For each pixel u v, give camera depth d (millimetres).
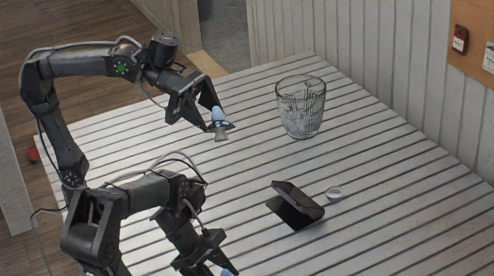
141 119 2115
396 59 2088
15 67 4313
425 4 1854
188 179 1296
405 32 1993
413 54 1992
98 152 1976
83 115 3695
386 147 1880
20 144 3496
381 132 1951
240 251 1575
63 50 4460
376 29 2137
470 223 1581
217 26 4554
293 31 2717
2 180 2704
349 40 2322
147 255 1586
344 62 2404
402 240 1556
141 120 2109
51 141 1633
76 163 1667
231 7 4822
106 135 2052
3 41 4712
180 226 1326
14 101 3912
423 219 1611
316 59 2363
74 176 1677
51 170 1916
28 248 2785
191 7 4068
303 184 1771
